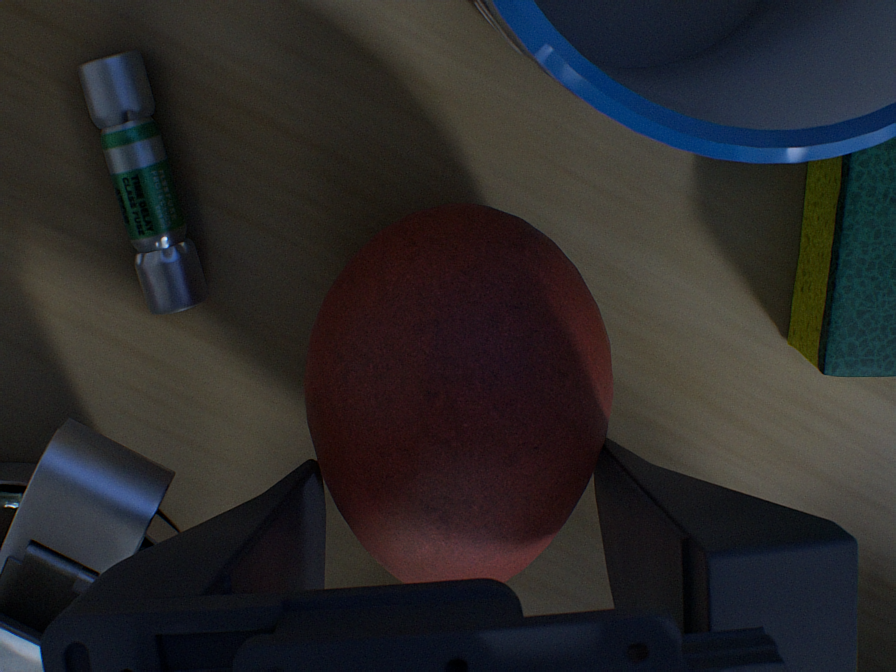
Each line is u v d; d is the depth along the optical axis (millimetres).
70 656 126
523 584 248
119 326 225
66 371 228
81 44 206
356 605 125
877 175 195
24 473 227
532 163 216
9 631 166
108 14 204
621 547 179
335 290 188
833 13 164
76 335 226
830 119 123
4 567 176
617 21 202
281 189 217
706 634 120
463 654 111
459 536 181
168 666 126
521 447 173
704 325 228
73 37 206
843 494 243
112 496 174
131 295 223
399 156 215
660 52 204
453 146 215
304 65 209
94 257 220
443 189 218
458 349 170
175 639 126
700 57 198
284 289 224
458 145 215
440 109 212
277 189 217
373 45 208
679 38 203
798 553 128
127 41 206
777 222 221
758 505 146
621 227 221
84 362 228
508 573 196
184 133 213
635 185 218
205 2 204
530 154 216
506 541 185
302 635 114
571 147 215
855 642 130
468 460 172
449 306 171
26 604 178
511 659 111
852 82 135
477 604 122
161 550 149
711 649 116
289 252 221
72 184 215
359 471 180
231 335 227
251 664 112
